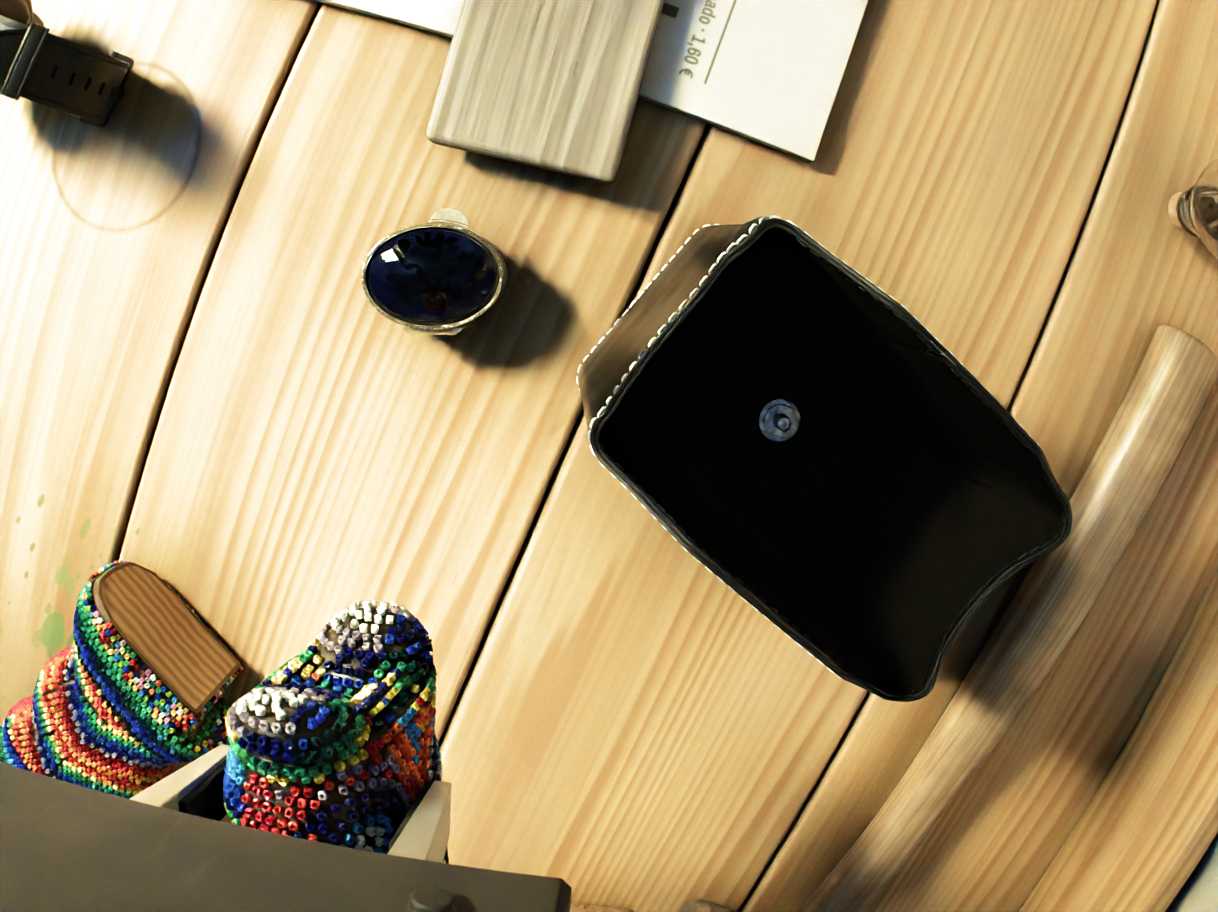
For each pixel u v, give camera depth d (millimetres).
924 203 328
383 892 126
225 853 129
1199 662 345
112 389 332
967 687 347
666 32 308
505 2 294
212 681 325
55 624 349
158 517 342
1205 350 315
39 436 334
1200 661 344
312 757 177
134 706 302
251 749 177
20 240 320
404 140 319
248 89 314
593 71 300
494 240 327
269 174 320
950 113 322
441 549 347
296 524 344
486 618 352
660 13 299
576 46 298
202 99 313
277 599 349
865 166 325
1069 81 319
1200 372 316
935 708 365
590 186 324
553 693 358
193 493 340
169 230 322
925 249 331
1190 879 324
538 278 330
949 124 322
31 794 133
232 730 179
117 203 319
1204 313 337
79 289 325
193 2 306
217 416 335
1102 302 336
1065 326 337
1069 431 345
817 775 369
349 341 332
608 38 298
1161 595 359
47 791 136
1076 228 330
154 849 126
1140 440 322
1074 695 366
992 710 340
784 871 377
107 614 300
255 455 338
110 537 343
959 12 314
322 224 324
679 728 362
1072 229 330
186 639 330
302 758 177
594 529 347
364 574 348
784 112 314
